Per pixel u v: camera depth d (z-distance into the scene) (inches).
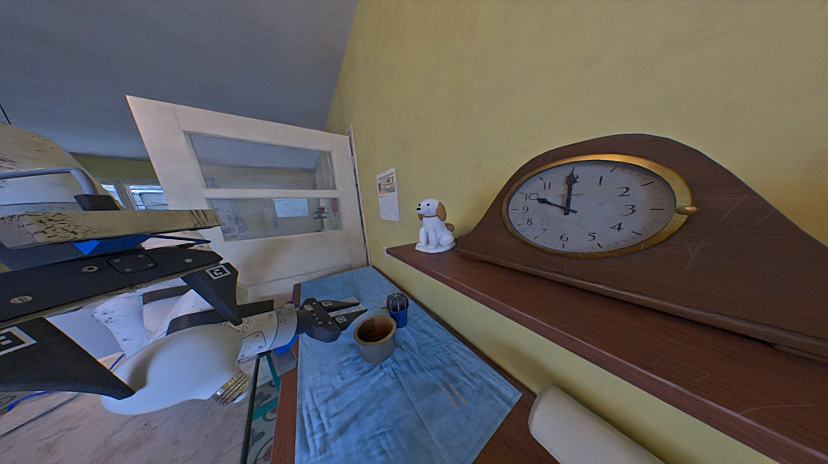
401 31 19.89
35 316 4.53
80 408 15.80
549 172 6.98
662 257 5.09
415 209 24.18
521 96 11.16
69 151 84.16
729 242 4.24
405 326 22.00
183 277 7.51
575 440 8.33
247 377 6.90
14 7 26.36
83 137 70.01
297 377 15.85
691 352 4.04
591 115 8.77
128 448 12.96
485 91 13.04
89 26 29.38
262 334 9.86
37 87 42.54
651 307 5.31
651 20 6.95
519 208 8.20
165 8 27.23
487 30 12.16
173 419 14.68
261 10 28.00
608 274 6.10
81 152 86.04
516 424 11.96
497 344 16.38
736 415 2.88
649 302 5.32
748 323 4.16
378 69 25.81
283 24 30.23
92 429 14.20
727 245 4.26
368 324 19.54
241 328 9.42
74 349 4.61
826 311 3.54
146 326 10.30
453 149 16.61
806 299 3.67
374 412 12.95
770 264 3.90
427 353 17.90
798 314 3.75
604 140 5.62
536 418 9.46
